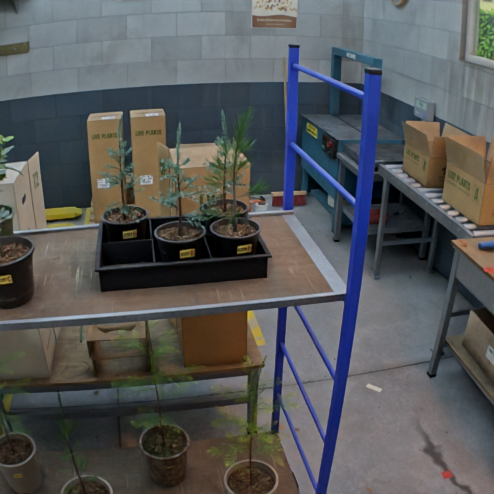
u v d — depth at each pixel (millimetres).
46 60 4327
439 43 3565
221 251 1365
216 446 2158
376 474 2238
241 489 1740
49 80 4416
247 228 1406
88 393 2701
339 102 5102
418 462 2288
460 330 3268
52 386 2124
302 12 4627
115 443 2389
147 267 1292
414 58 3967
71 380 2131
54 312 1213
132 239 1432
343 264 4069
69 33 4269
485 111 3161
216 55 4660
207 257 1400
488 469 2201
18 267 1177
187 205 1933
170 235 1355
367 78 1052
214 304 1248
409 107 4175
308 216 4892
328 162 4483
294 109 1628
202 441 2182
